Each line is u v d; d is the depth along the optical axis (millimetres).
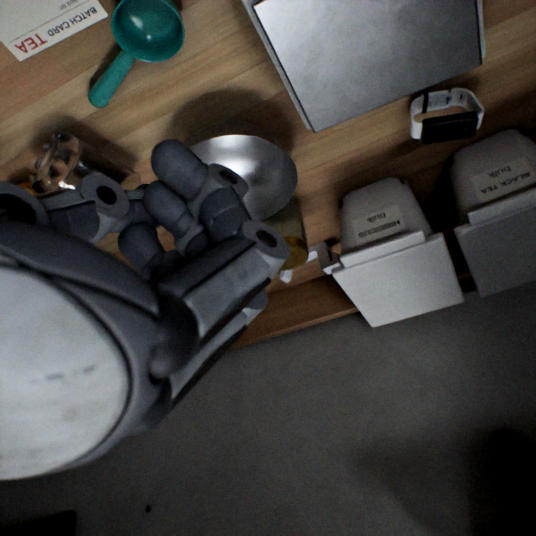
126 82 511
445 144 624
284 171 594
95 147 580
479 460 644
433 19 431
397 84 485
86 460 108
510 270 634
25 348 77
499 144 598
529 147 578
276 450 784
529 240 578
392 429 714
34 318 77
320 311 836
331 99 494
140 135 570
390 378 749
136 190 184
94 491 918
